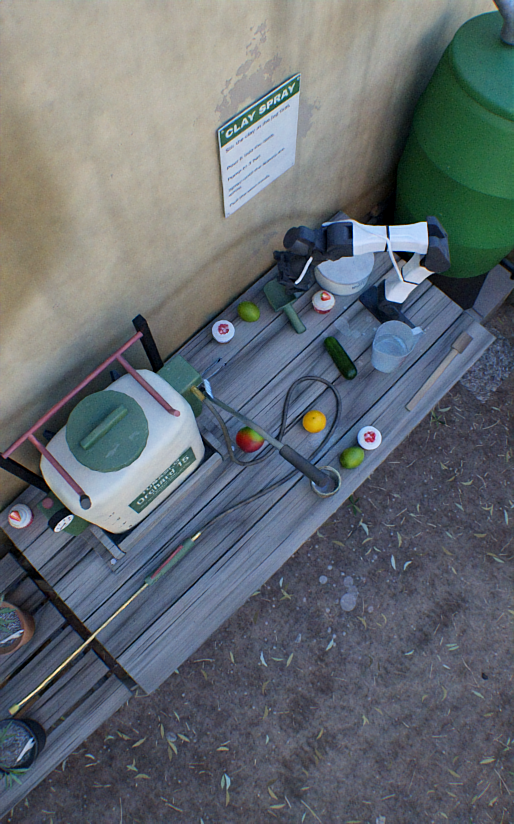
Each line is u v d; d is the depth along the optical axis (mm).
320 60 1262
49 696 1714
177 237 1383
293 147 1447
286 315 1855
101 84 878
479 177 1567
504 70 1391
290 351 1819
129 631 1571
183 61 970
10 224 953
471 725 2149
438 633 2261
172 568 1624
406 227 1443
